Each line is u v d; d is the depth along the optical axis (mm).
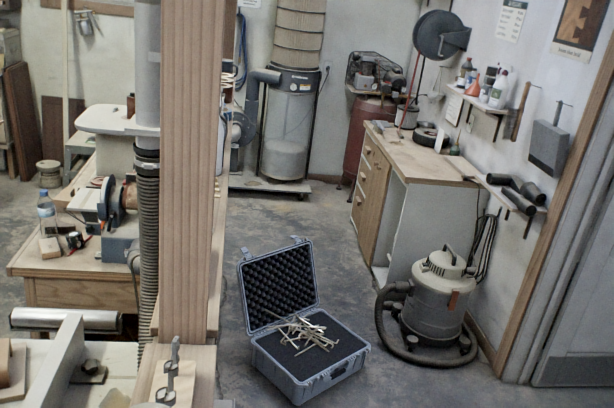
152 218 1158
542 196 2579
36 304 1911
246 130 4515
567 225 2474
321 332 2841
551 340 2742
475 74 3476
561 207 2459
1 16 4302
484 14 3407
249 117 4476
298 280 2923
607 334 2782
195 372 776
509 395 2802
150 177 1180
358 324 3202
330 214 4595
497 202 3079
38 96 4609
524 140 2841
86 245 2013
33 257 1894
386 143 3628
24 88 4294
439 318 2927
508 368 2844
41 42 4420
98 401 1293
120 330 1685
